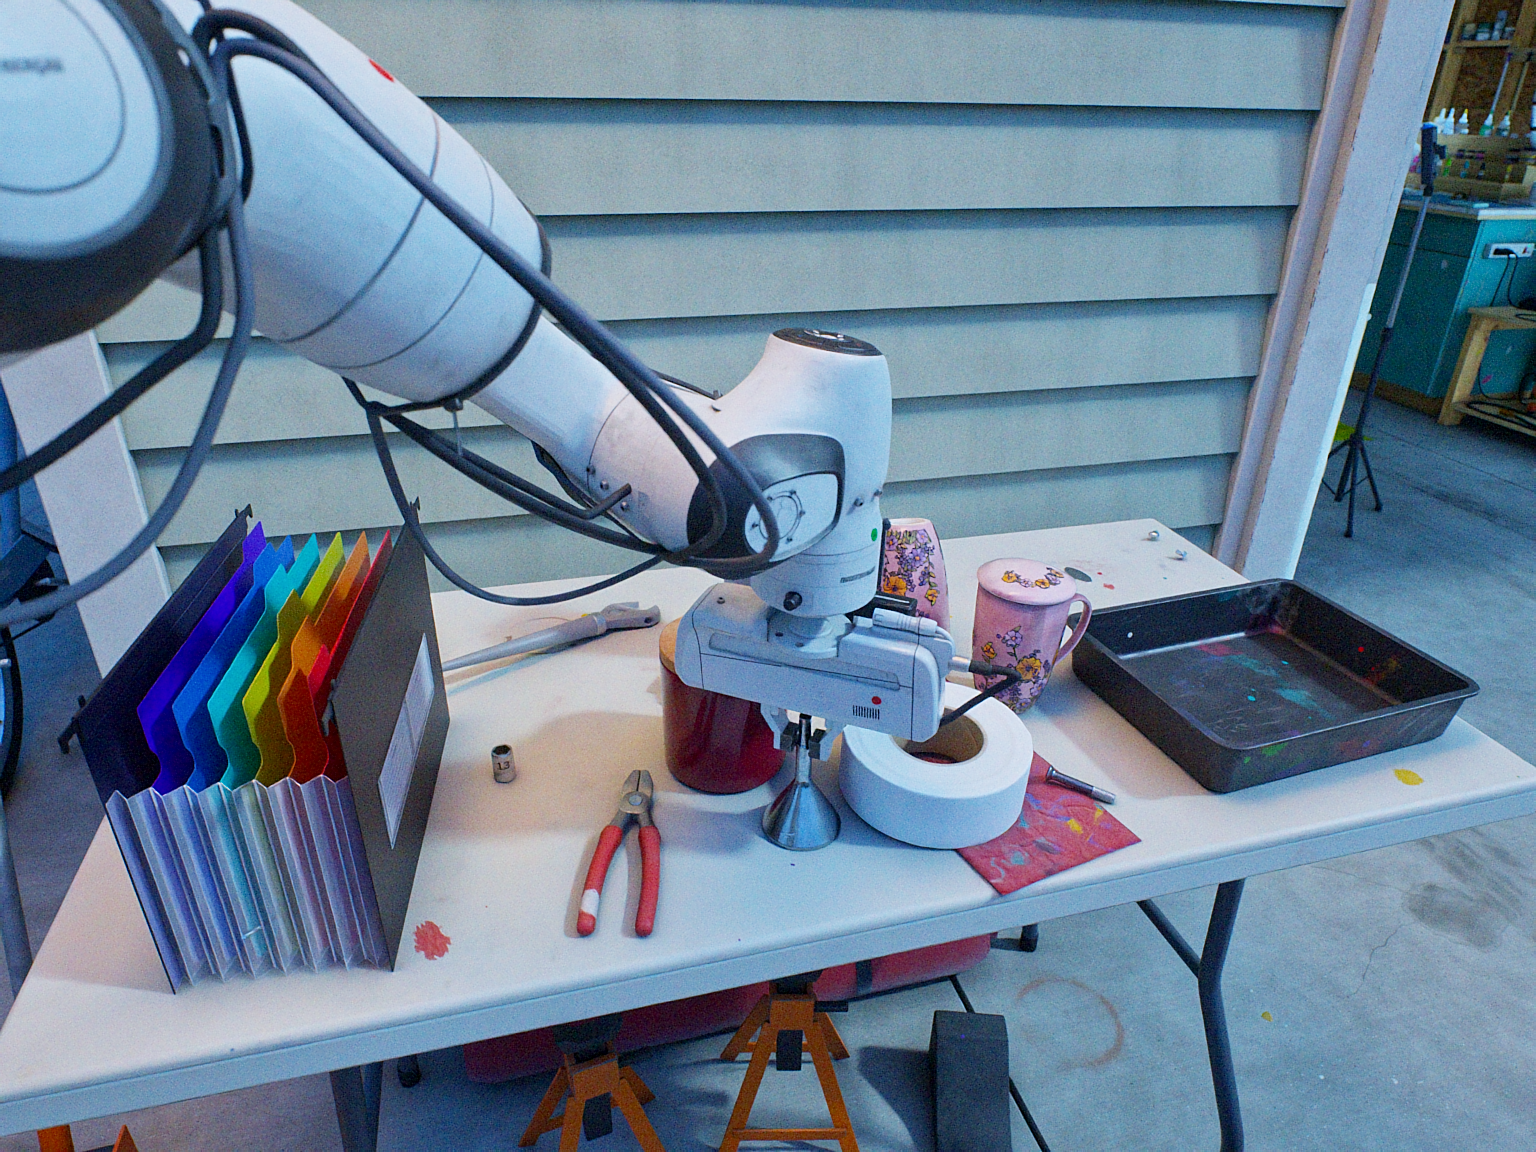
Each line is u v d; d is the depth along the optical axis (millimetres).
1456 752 890
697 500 528
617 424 580
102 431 1013
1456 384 4154
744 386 567
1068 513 1404
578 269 1082
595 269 1087
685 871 742
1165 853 768
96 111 215
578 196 1045
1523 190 4346
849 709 698
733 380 1183
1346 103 1222
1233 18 1155
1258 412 1399
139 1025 612
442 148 360
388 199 339
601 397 591
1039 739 900
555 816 796
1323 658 1026
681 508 535
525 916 700
